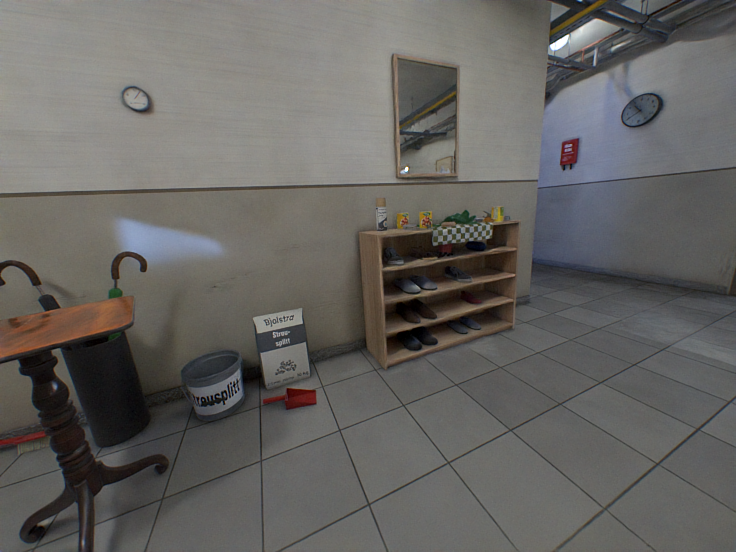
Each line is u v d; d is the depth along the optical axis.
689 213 2.454
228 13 1.208
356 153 1.563
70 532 0.823
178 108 1.201
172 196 1.252
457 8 1.646
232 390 1.278
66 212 1.117
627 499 0.814
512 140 2.021
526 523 0.771
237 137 1.312
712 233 2.345
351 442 1.085
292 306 1.581
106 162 1.138
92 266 1.183
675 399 1.192
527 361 1.551
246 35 1.250
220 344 1.460
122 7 1.070
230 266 1.407
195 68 1.198
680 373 1.359
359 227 1.657
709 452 0.941
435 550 0.725
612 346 1.644
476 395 1.304
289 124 1.393
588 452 0.974
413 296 1.546
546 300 2.461
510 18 1.813
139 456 1.082
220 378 1.214
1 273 1.073
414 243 1.794
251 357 1.540
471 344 1.780
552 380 1.374
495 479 0.902
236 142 1.314
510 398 1.269
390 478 0.929
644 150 2.673
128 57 1.104
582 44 2.719
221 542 0.774
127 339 1.198
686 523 0.744
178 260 1.309
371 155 1.602
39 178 1.067
